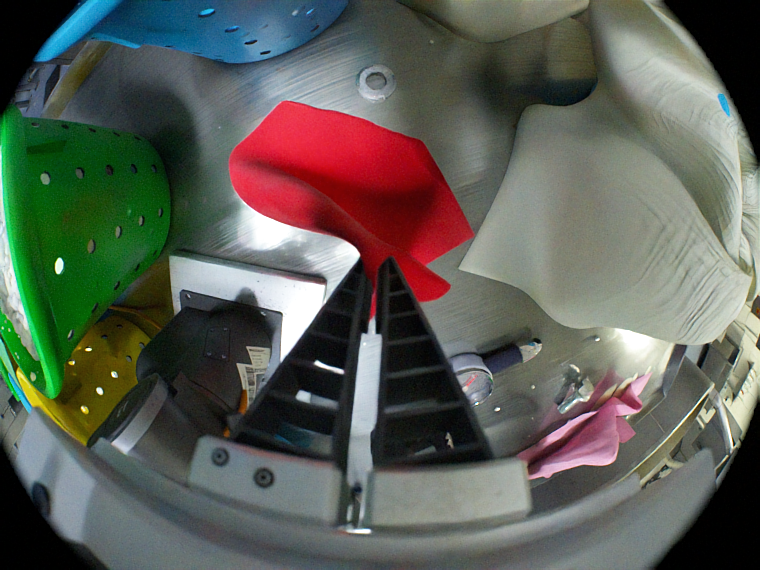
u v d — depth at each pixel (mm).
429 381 58
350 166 175
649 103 55
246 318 200
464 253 203
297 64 145
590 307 141
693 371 662
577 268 144
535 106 142
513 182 178
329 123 158
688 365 721
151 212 150
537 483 364
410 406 268
